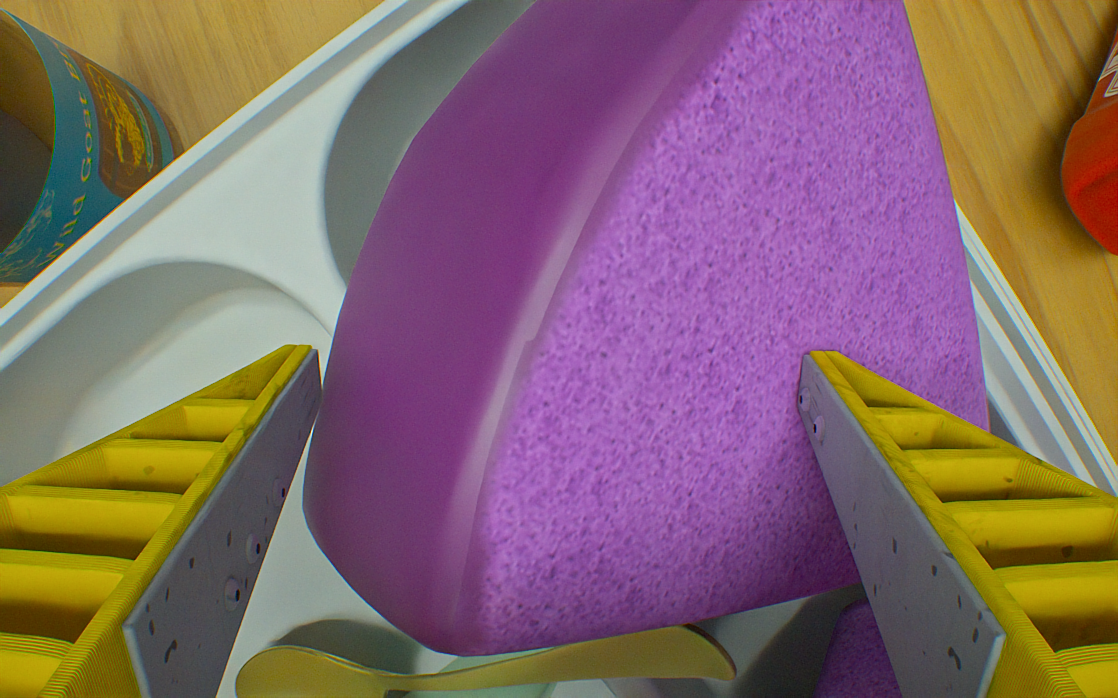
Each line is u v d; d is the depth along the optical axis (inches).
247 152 6.83
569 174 4.58
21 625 3.24
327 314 6.94
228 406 4.58
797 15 4.99
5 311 6.52
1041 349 10.10
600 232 4.57
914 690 3.56
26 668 2.67
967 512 3.63
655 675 6.89
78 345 7.67
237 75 12.56
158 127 11.40
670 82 4.63
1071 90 13.46
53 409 8.60
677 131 4.69
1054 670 2.62
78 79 8.98
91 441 9.20
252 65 12.57
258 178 6.85
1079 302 13.62
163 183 6.57
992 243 13.47
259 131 6.80
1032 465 4.04
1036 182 13.48
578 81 4.94
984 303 7.06
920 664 3.52
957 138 13.35
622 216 4.62
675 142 4.70
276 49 12.59
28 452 8.47
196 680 3.43
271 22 12.56
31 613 3.21
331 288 6.93
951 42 13.28
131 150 10.22
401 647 9.53
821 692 8.06
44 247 8.96
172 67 12.49
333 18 12.63
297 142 6.86
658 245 4.78
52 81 8.21
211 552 3.66
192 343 9.23
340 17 12.63
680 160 4.74
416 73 7.68
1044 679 2.62
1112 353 13.71
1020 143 13.44
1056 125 13.47
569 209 4.54
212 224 6.84
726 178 4.94
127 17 12.40
